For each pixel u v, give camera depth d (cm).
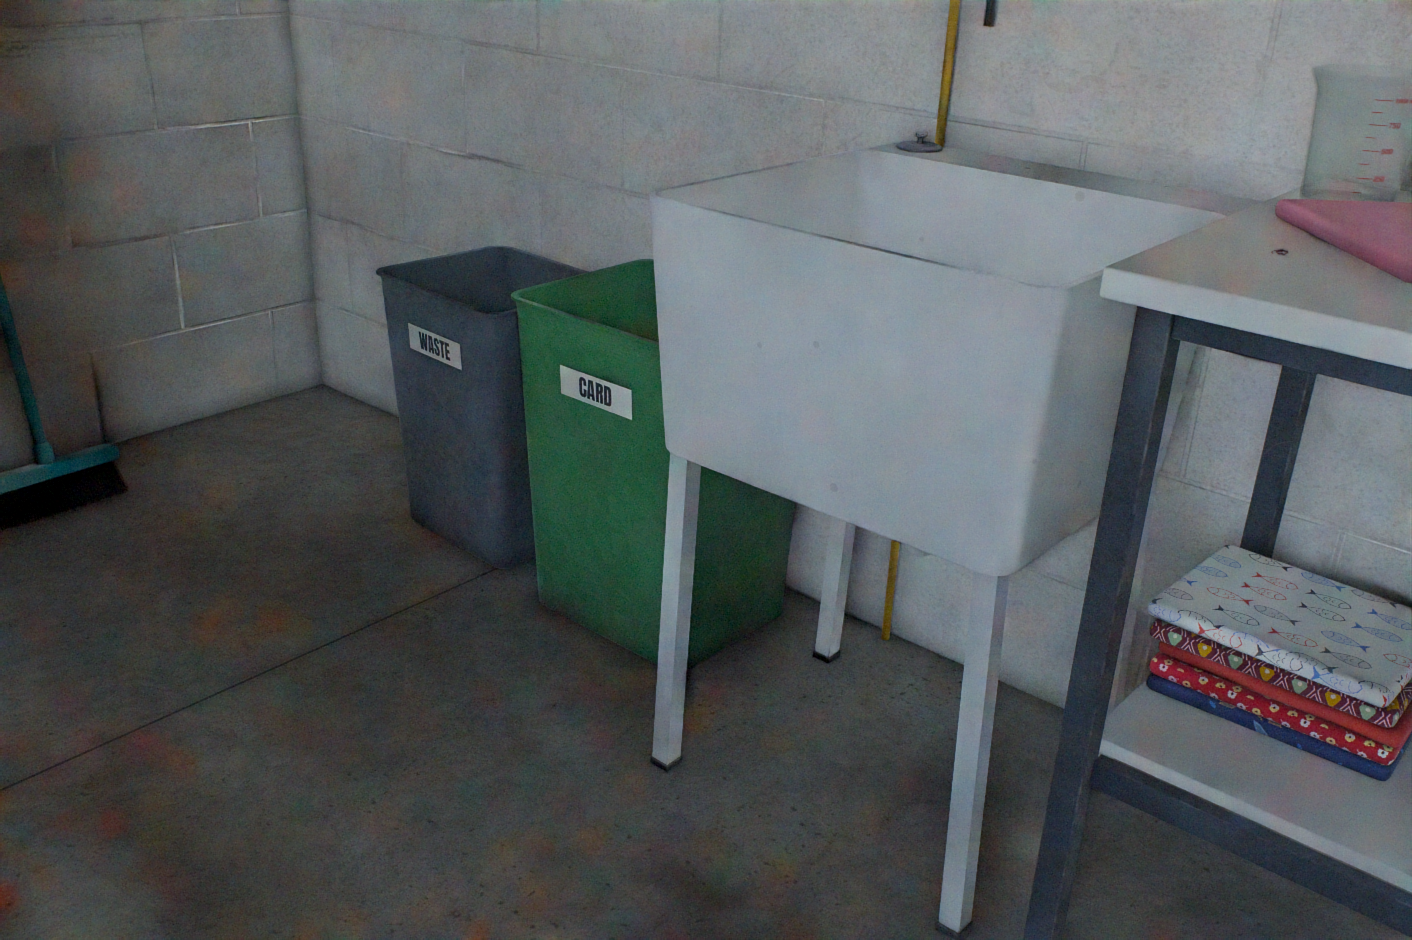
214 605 232.4
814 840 181.1
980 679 150.2
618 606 221.3
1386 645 143.6
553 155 253.2
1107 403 147.3
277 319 317.9
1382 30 154.3
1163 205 165.2
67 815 180.1
